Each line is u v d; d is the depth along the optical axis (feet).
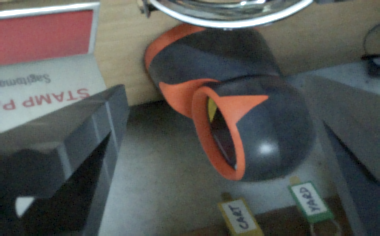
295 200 1.804
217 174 1.937
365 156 0.420
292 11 1.137
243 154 1.518
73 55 1.602
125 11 1.553
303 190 1.823
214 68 1.599
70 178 0.508
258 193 1.915
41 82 1.570
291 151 1.540
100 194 0.509
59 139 0.438
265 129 1.503
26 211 0.491
